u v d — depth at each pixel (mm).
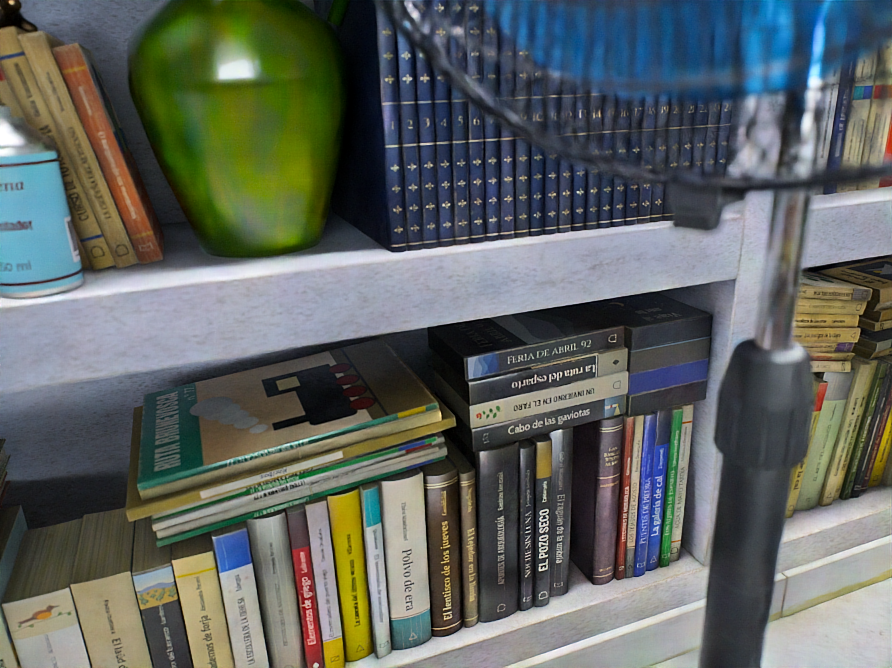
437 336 796
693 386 850
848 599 1035
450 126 633
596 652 880
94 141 595
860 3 179
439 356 803
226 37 555
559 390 777
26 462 876
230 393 808
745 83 733
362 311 636
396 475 745
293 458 686
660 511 893
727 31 297
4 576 649
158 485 646
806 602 1013
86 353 561
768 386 362
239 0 572
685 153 732
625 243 718
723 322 819
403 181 634
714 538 419
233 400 789
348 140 742
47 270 543
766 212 773
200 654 711
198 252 683
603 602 873
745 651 424
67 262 555
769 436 368
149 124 603
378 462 724
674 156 243
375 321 644
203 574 683
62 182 553
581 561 918
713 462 874
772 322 362
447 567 791
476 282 669
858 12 263
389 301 643
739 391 372
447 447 825
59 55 567
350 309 631
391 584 773
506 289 684
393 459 727
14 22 591
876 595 1041
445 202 652
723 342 824
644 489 865
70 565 675
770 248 354
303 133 608
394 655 799
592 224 717
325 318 625
